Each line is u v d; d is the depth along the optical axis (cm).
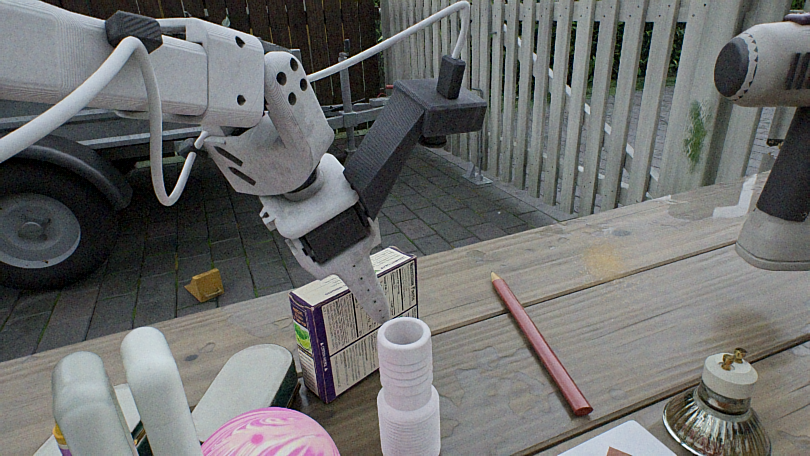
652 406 29.9
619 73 179.0
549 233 51.8
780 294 39.8
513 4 227.0
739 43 31.9
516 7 226.0
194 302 183.7
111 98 14.2
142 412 10.9
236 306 42.2
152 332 11.7
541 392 31.3
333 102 384.5
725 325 36.5
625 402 30.2
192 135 209.7
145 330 11.7
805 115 33.6
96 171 182.4
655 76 165.7
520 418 29.5
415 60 338.9
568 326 37.3
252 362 31.0
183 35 18.4
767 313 37.6
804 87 31.0
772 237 36.1
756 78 31.3
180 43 16.0
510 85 241.7
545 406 30.2
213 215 260.4
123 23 13.4
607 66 183.5
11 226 185.1
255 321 40.0
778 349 34.2
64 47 12.6
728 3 137.0
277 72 19.9
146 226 252.6
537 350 34.1
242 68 18.2
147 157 346.1
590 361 33.7
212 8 328.3
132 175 333.1
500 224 231.7
